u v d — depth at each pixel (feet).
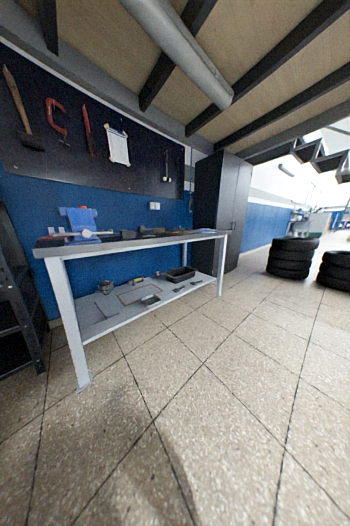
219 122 5.180
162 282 5.175
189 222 6.910
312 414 2.329
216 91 3.399
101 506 1.681
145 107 4.113
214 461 1.890
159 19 2.364
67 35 3.054
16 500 1.775
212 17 2.813
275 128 5.729
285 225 19.089
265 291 5.959
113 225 4.584
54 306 4.066
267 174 11.562
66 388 2.663
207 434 2.081
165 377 2.744
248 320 4.238
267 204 13.163
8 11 2.741
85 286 4.453
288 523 1.621
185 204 6.465
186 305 5.001
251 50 3.286
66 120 3.417
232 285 6.529
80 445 2.045
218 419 2.216
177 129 5.122
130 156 4.430
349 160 5.879
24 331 2.615
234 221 6.932
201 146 6.032
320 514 1.677
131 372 2.849
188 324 4.080
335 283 6.090
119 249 2.535
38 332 3.489
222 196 5.782
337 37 3.311
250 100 4.411
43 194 3.441
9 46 2.908
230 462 1.888
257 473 1.835
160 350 3.288
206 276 5.682
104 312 3.508
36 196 3.379
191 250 7.502
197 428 2.131
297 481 1.815
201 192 6.230
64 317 2.195
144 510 1.647
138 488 1.748
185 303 5.124
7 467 1.971
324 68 3.829
